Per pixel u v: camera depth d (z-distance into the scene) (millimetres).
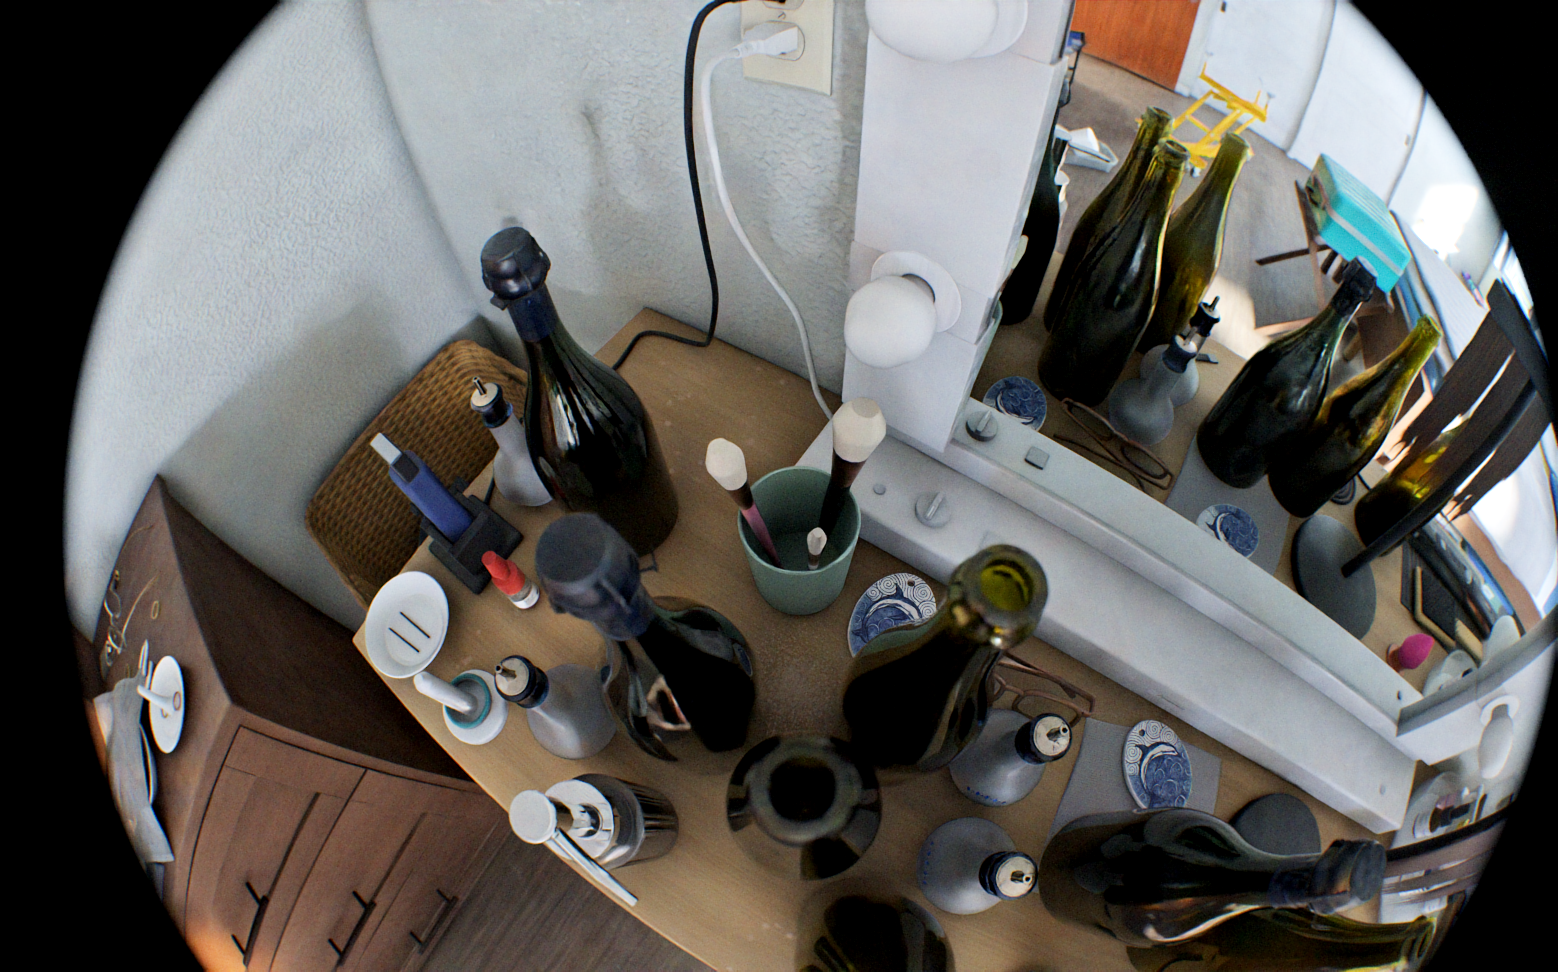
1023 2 172
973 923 376
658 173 464
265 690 427
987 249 301
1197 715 420
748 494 390
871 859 401
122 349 293
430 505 413
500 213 645
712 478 544
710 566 505
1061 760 433
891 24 167
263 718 379
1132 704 452
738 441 563
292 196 484
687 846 402
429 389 900
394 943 716
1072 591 450
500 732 434
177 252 332
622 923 978
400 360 836
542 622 479
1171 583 439
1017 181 256
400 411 861
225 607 465
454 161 594
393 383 845
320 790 479
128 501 386
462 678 430
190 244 351
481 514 468
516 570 447
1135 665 423
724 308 579
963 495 488
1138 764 422
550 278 714
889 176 295
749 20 293
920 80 235
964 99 233
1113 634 434
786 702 455
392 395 855
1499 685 206
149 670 307
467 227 719
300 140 437
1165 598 447
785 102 346
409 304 795
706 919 377
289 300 575
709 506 531
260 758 380
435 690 372
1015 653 474
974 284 326
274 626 588
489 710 426
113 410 310
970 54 182
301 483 740
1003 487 478
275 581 736
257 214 443
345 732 544
